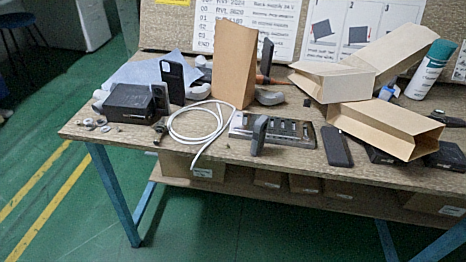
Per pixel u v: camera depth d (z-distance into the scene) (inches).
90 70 99.50
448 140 30.08
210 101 33.55
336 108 29.81
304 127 29.55
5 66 98.84
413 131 22.43
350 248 51.87
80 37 105.34
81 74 97.00
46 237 50.74
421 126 23.24
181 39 42.39
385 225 49.13
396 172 26.01
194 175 53.23
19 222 52.77
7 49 87.92
